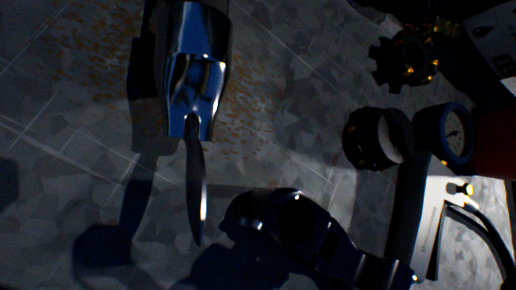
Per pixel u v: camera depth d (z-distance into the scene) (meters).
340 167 0.274
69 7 0.184
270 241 0.205
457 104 0.324
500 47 0.356
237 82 0.233
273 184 0.238
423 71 0.311
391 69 0.306
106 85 0.189
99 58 0.189
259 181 0.232
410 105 0.335
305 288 0.241
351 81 0.295
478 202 0.378
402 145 0.275
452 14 0.378
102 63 0.189
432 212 0.289
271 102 0.247
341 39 0.295
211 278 0.206
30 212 0.163
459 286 0.338
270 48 0.253
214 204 0.213
